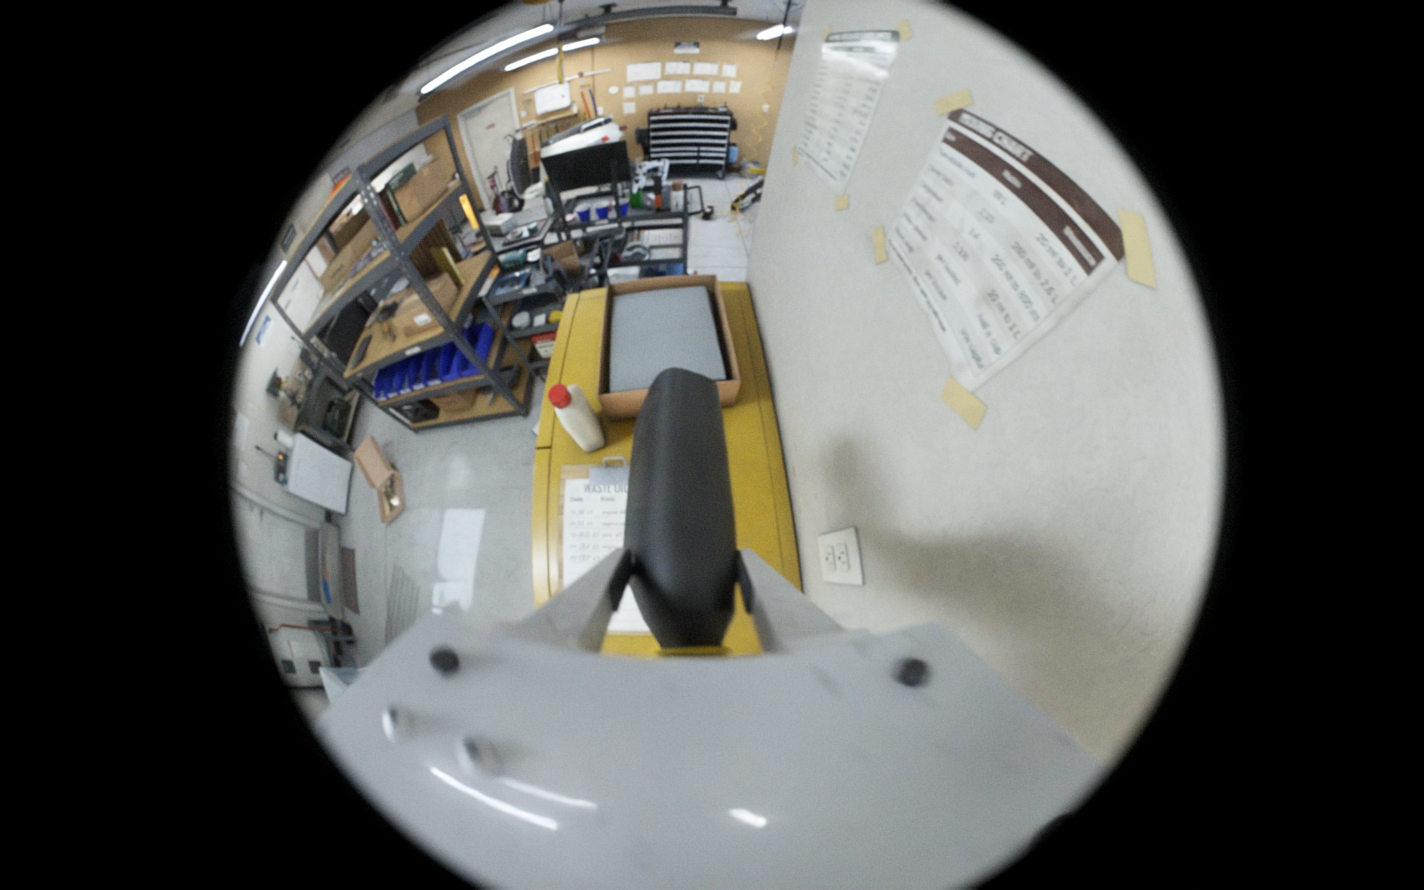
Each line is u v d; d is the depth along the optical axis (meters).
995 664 0.116
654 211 1.284
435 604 1.200
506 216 1.143
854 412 0.327
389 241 0.364
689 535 0.114
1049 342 0.091
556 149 1.632
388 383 1.084
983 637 0.135
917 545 0.226
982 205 0.100
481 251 1.136
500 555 1.411
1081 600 0.066
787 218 0.428
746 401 0.621
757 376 0.645
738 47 1.213
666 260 1.560
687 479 0.129
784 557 0.524
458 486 1.498
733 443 0.587
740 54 1.332
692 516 0.119
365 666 0.715
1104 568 0.055
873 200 0.210
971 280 0.137
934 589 0.198
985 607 0.141
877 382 0.277
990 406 0.146
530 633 0.055
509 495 1.538
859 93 0.139
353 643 0.745
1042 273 0.080
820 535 0.431
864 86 0.125
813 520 0.464
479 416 1.586
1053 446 0.099
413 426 1.474
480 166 1.978
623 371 0.529
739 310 0.708
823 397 0.404
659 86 1.754
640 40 0.929
